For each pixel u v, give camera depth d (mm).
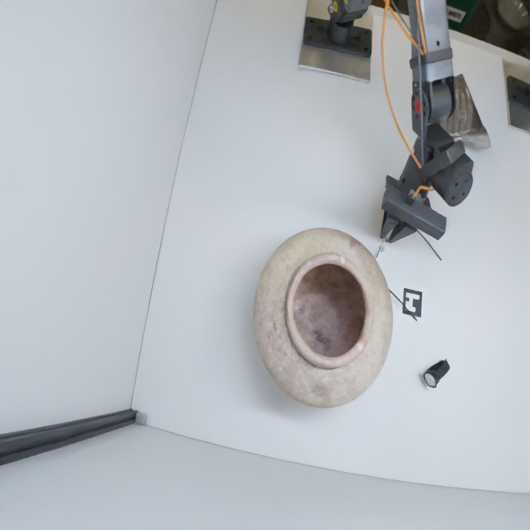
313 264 583
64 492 302
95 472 378
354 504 494
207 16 875
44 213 367
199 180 825
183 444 640
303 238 627
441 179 577
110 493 336
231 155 839
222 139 847
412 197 601
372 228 808
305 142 849
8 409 335
